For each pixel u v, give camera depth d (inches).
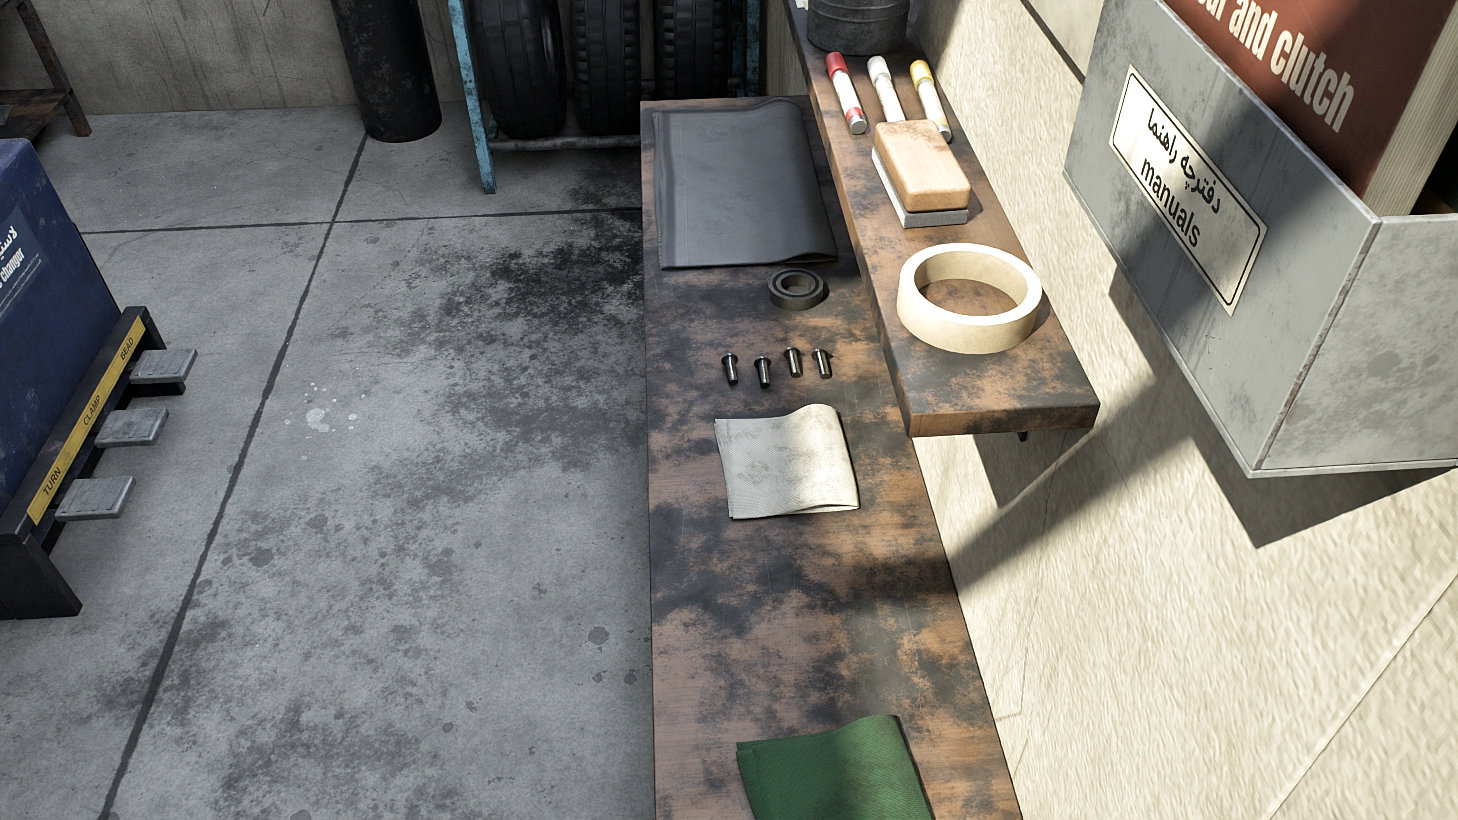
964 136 34.90
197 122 117.66
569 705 62.41
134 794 58.34
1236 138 13.23
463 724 61.50
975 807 33.08
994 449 33.83
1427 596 14.38
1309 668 17.21
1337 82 11.62
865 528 41.72
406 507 74.26
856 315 52.09
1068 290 26.77
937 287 28.55
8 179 65.06
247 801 58.01
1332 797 16.78
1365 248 10.97
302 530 72.70
